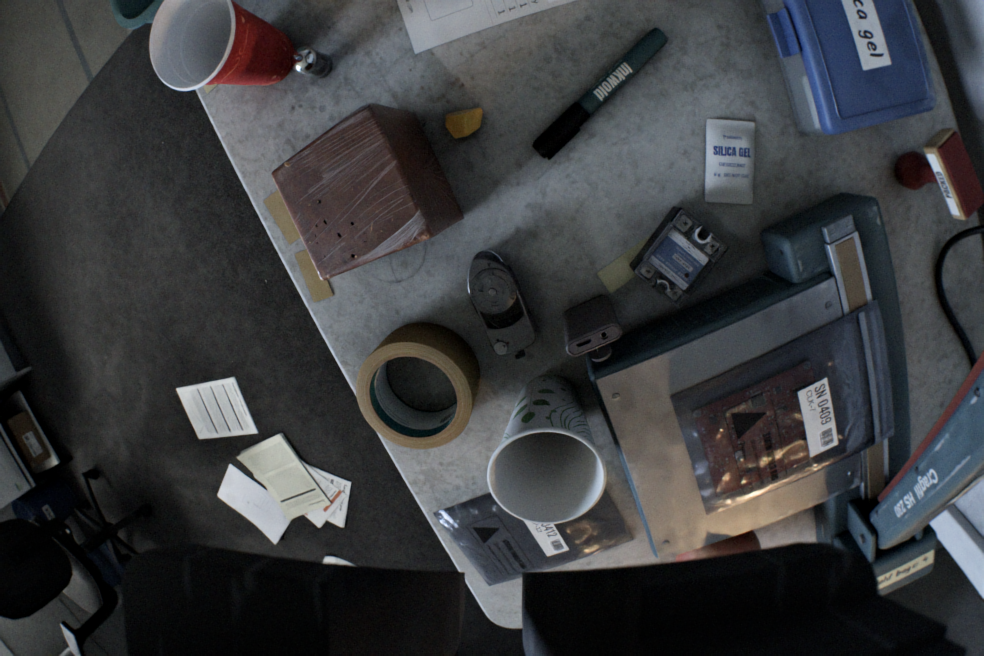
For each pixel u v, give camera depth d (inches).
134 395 66.49
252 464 60.67
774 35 8.98
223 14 12.60
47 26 53.02
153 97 50.45
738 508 11.63
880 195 9.72
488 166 13.78
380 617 2.22
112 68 51.30
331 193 11.87
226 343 56.87
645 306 13.37
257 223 50.54
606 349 11.95
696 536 12.33
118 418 69.91
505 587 18.21
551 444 14.68
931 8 7.54
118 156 54.66
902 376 9.04
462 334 15.60
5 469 66.71
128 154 54.01
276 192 16.27
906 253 9.75
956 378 9.68
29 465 73.80
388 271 15.81
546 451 14.42
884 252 8.59
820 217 9.45
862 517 9.58
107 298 62.49
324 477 57.87
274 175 12.39
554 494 12.57
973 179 6.51
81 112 54.95
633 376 11.76
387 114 11.53
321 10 13.88
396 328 16.32
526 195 13.66
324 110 14.89
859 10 7.25
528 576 3.49
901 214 9.55
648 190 12.42
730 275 12.20
